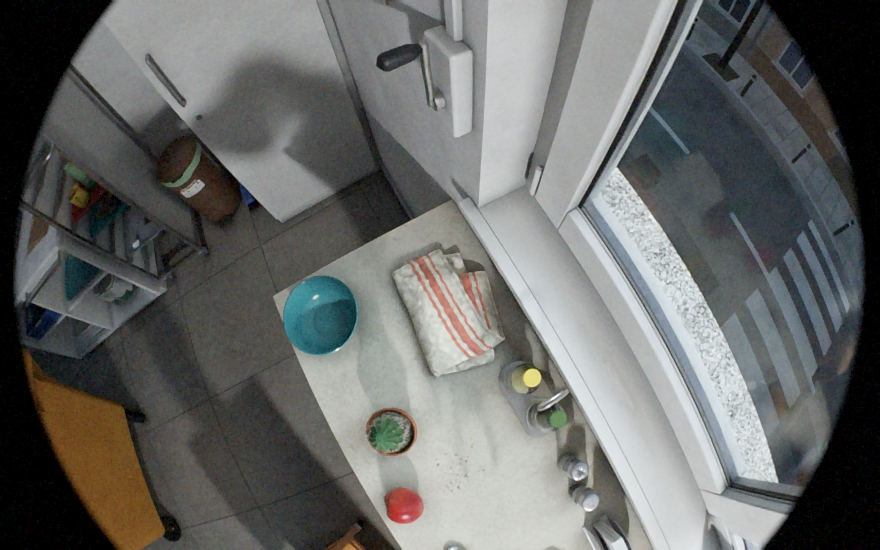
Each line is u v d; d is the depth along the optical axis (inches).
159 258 71.97
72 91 31.69
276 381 63.73
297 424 61.22
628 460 20.99
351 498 56.80
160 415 62.13
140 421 58.46
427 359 27.92
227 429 61.16
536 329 24.46
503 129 19.20
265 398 62.84
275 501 56.74
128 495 42.95
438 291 29.00
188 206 69.64
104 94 41.14
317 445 59.96
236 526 54.81
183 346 66.58
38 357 67.64
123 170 46.10
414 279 29.58
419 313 28.67
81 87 34.16
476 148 20.77
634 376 22.70
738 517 13.50
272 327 66.81
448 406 27.69
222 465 58.91
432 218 32.29
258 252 71.59
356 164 68.39
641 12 8.46
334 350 26.80
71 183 42.10
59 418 34.21
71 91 31.40
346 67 47.96
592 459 25.56
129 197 46.32
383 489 25.92
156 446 59.96
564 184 20.07
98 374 65.36
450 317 28.42
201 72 34.37
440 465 26.33
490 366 28.40
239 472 58.49
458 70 14.76
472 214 26.80
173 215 61.10
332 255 70.28
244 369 64.64
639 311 19.46
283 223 73.11
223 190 68.42
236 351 65.76
